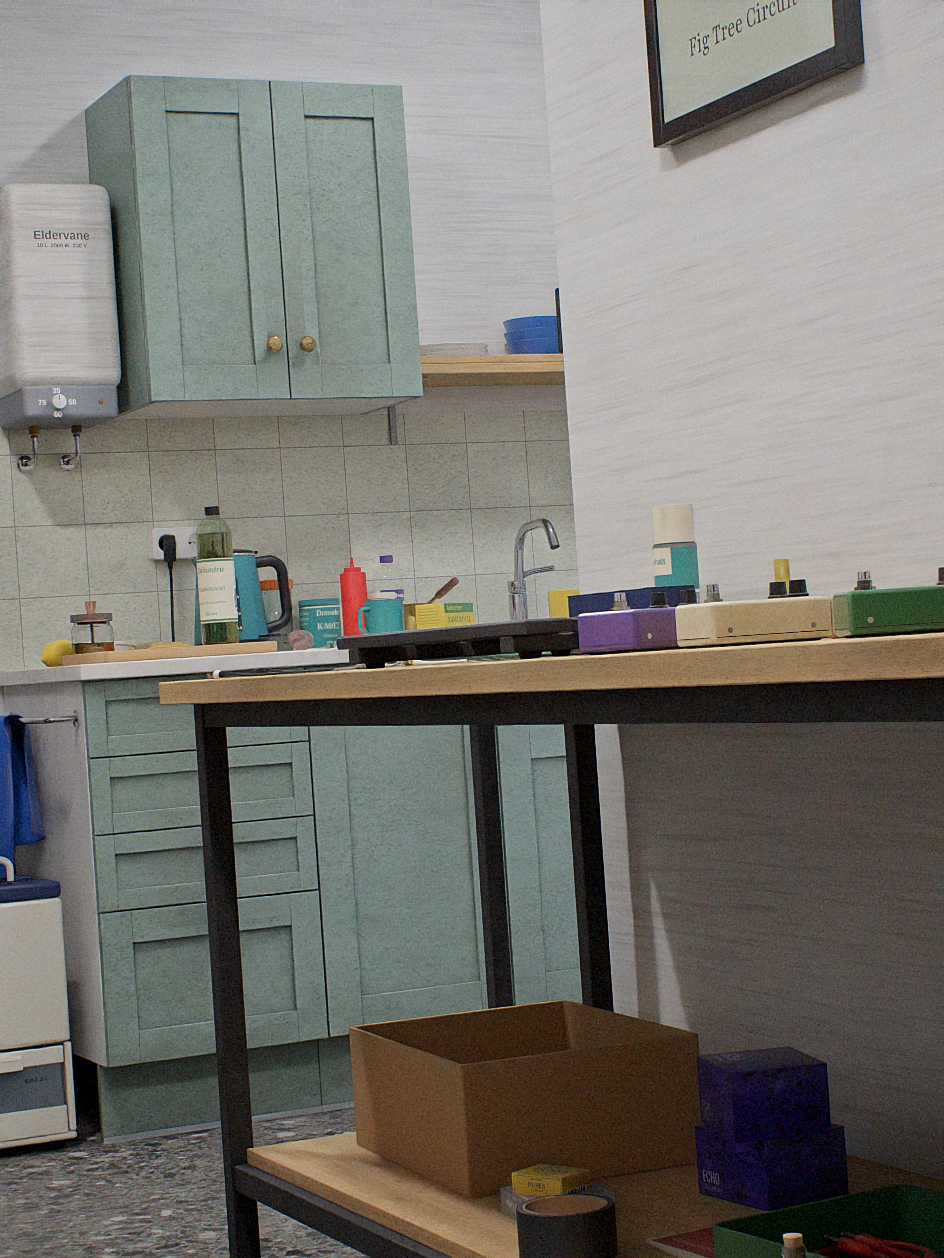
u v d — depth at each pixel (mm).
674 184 2994
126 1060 4635
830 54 2640
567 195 3245
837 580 2724
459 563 5627
